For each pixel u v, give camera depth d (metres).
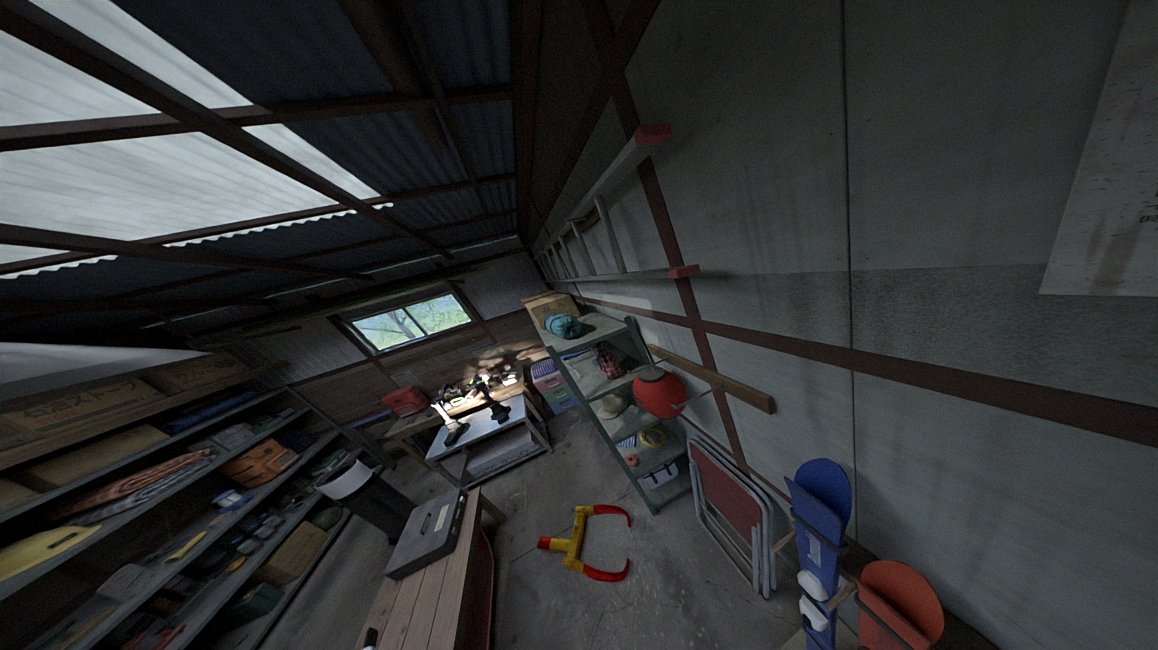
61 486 1.193
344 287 2.416
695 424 1.193
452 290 2.667
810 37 0.247
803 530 0.592
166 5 0.439
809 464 0.538
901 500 0.443
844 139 0.265
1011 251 0.215
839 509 0.491
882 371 0.354
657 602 1.146
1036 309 0.220
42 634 1.153
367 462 2.804
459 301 2.733
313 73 0.613
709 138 0.388
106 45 0.458
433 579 1.200
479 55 0.691
